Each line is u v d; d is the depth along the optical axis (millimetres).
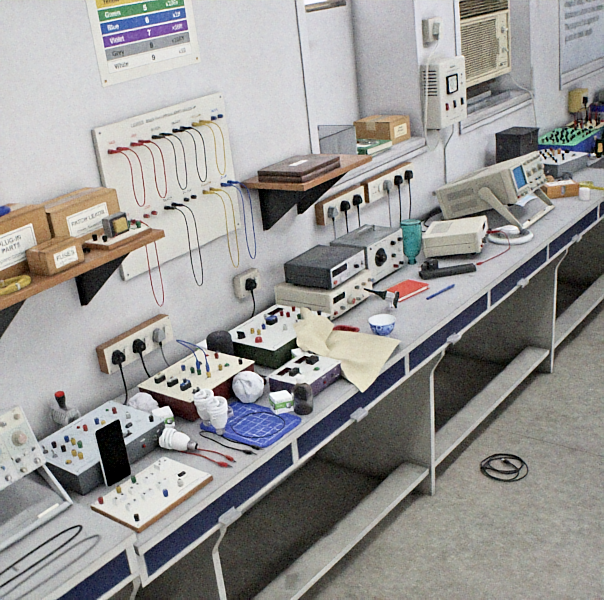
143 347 2382
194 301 2586
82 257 1898
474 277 2788
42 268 1850
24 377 2181
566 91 4387
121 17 2129
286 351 2407
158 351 2521
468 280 2772
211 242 2580
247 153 2606
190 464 2008
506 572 2490
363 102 3466
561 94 4343
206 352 2426
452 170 3604
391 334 2483
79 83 2087
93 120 2147
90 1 2047
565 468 2911
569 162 3753
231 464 1975
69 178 2136
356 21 3309
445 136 3495
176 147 2358
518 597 2384
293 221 2855
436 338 2559
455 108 3322
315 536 2831
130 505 1836
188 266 2531
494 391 3267
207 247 2572
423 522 2790
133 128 2228
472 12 3592
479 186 3201
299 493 3082
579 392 3367
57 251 1842
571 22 4250
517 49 3981
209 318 2654
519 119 4007
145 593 2411
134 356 2398
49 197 2105
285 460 2100
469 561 2569
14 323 2118
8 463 1703
